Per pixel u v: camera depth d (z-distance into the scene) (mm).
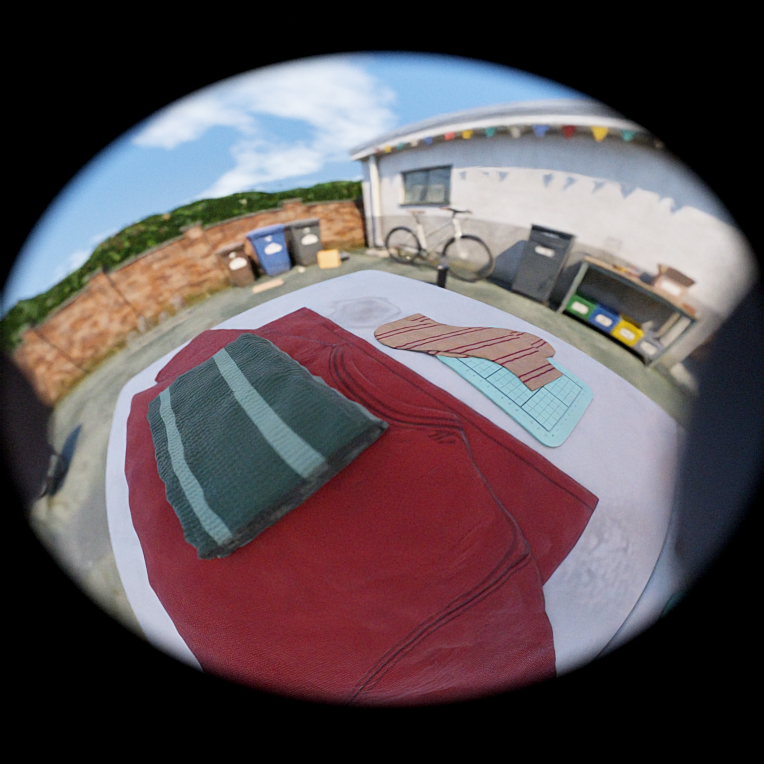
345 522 106
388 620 52
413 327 259
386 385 191
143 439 121
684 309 569
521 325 273
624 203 543
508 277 2211
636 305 1119
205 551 55
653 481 88
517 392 182
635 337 1111
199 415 125
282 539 93
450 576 75
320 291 380
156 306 2114
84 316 1098
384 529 103
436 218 2209
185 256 1950
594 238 1043
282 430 116
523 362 207
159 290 1990
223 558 71
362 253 3630
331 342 245
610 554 58
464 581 70
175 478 85
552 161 654
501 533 92
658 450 108
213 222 2019
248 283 2754
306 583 70
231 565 68
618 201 571
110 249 1002
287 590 64
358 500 118
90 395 1134
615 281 1172
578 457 129
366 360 215
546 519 95
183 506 74
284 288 2329
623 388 176
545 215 1233
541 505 104
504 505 110
